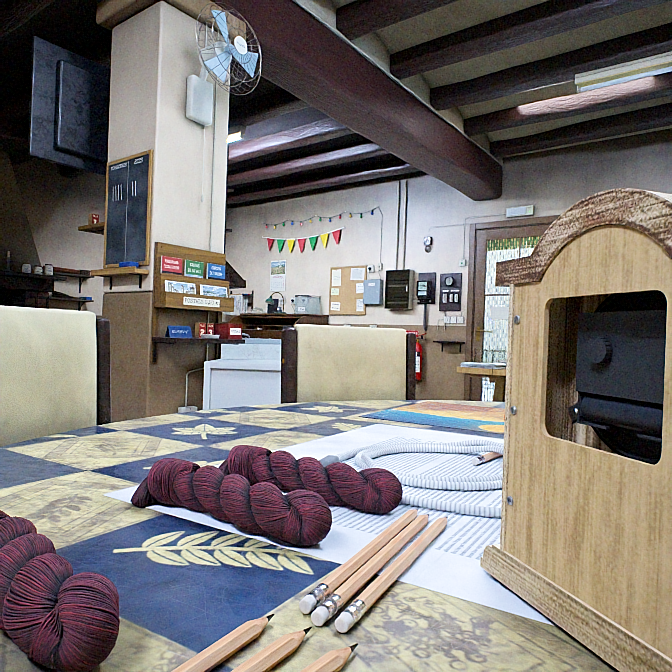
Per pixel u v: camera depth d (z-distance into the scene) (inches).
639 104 181.47
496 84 161.02
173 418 33.70
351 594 11.14
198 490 15.84
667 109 178.26
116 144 100.30
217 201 103.47
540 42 147.87
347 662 9.11
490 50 139.41
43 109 100.11
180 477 16.46
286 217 302.59
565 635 10.20
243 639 9.33
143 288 94.08
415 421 35.79
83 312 30.81
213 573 12.28
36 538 10.78
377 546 13.61
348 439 28.80
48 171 264.75
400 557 12.79
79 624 8.29
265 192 289.59
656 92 159.47
